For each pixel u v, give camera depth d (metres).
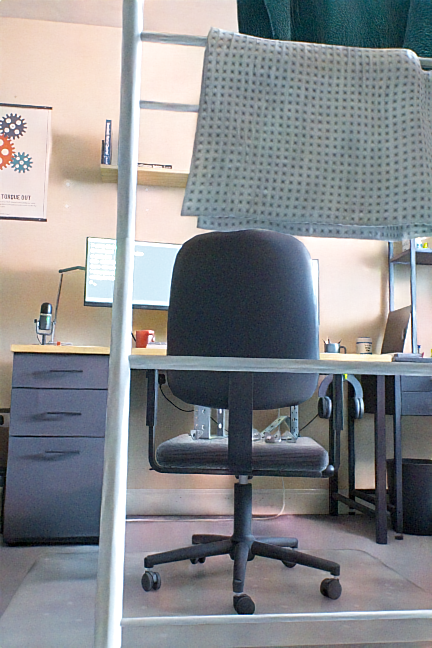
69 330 3.082
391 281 3.295
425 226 0.480
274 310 1.705
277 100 0.450
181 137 3.276
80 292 3.111
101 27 3.288
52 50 3.238
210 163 0.435
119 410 0.416
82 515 2.340
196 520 2.882
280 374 1.726
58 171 3.168
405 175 0.441
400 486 2.592
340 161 0.448
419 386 2.666
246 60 0.447
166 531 2.650
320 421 3.196
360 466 3.196
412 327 3.008
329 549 2.385
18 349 2.360
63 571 2.017
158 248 2.909
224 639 1.473
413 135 0.445
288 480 3.139
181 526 2.759
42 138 3.172
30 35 3.232
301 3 0.799
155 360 0.441
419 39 0.748
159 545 2.397
